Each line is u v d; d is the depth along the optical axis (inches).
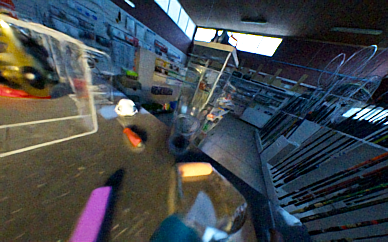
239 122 193.41
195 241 1.99
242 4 169.89
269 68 228.52
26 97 10.06
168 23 225.52
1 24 4.48
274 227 6.74
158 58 73.53
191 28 286.75
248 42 239.57
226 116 200.89
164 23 218.73
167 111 119.19
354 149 41.03
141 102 86.05
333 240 33.69
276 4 149.02
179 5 225.94
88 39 103.72
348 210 30.36
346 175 41.34
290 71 211.59
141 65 68.96
